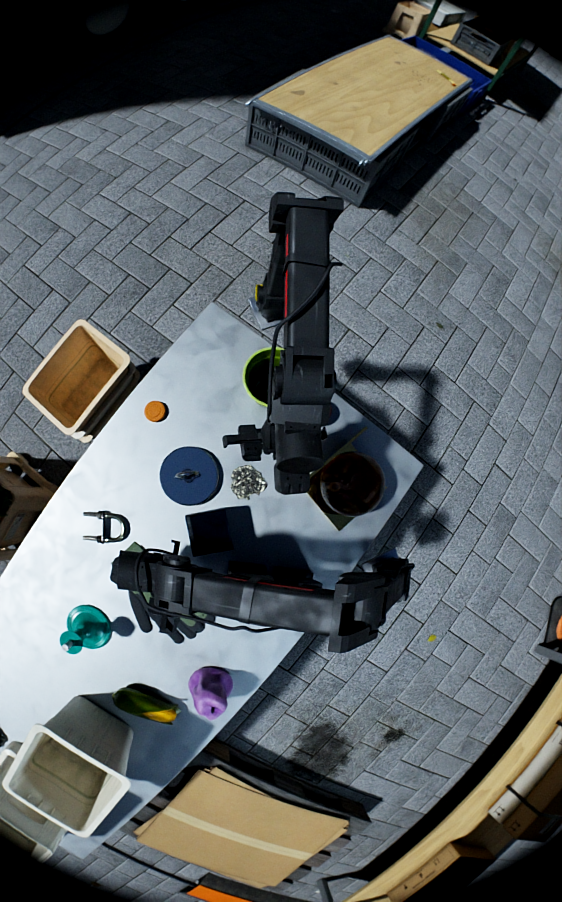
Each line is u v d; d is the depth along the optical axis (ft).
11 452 4.134
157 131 5.085
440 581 4.715
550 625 4.747
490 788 3.698
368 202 5.286
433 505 4.828
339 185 5.062
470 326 5.204
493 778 3.724
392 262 5.181
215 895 3.500
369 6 6.603
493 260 5.446
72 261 4.665
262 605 1.636
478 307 5.269
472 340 5.185
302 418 1.800
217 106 5.285
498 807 3.495
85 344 3.684
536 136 6.325
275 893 3.749
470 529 4.847
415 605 4.641
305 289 1.633
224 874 3.318
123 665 2.609
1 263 4.554
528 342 5.337
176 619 2.207
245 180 5.104
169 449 2.852
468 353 5.145
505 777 3.740
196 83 5.336
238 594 1.675
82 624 2.492
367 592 1.624
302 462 1.825
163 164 5.009
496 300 5.339
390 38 4.794
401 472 3.029
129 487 2.786
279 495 2.903
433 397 5.006
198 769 3.564
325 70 4.362
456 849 3.318
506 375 5.180
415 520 4.763
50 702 2.477
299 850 3.492
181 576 1.749
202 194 4.999
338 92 4.293
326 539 2.902
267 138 5.266
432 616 4.645
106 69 5.236
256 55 5.620
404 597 2.382
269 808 3.569
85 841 2.253
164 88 5.251
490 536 4.858
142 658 2.635
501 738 4.523
